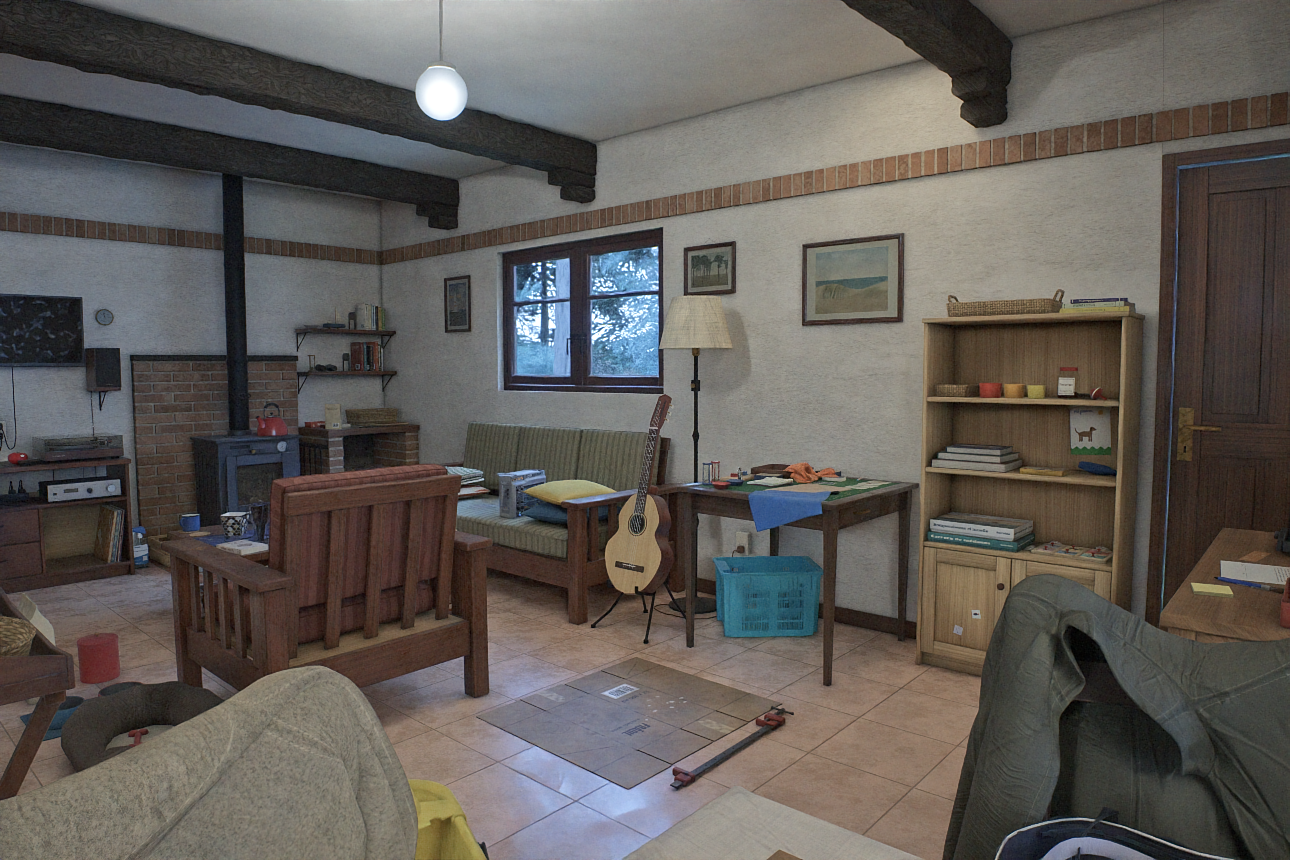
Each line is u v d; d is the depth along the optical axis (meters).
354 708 0.768
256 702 0.670
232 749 0.635
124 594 4.459
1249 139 2.784
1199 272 2.936
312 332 6.098
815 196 3.955
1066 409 3.228
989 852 1.029
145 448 5.289
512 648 3.637
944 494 3.510
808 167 3.971
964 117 3.300
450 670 3.365
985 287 3.442
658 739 2.722
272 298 5.937
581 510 3.948
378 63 3.588
